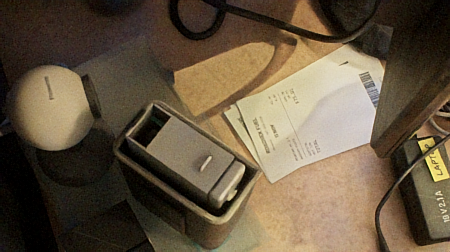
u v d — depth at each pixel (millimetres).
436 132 460
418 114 290
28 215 364
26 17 487
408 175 423
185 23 486
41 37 482
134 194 313
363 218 439
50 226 429
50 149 275
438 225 411
